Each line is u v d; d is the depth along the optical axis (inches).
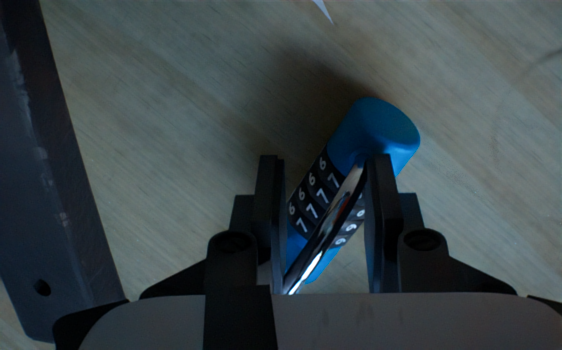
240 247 6.71
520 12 7.97
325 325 5.09
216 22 9.25
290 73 9.29
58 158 10.46
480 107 8.71
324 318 5.19
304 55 9.10
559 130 8.52
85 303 11.38
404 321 5.12
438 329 5.01
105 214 11.60
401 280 6.11
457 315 5.19
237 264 6.40
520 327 5.03
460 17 8.23
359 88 9.10
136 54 9.88
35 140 9.99
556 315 5.21
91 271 11.34
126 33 9.76
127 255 11.91
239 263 6.41
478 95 8.64
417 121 9.07
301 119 9.58
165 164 10.68
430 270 6.23
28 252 11.22
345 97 9.22
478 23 8.20
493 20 8.12
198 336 5.02
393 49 8.69
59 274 11.24
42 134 10.08
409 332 4.98
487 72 8.46
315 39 8.95
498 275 9.83
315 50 9.02
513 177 9.03
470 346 4.81
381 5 8.46
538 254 9.47
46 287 11.84
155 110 10.25
